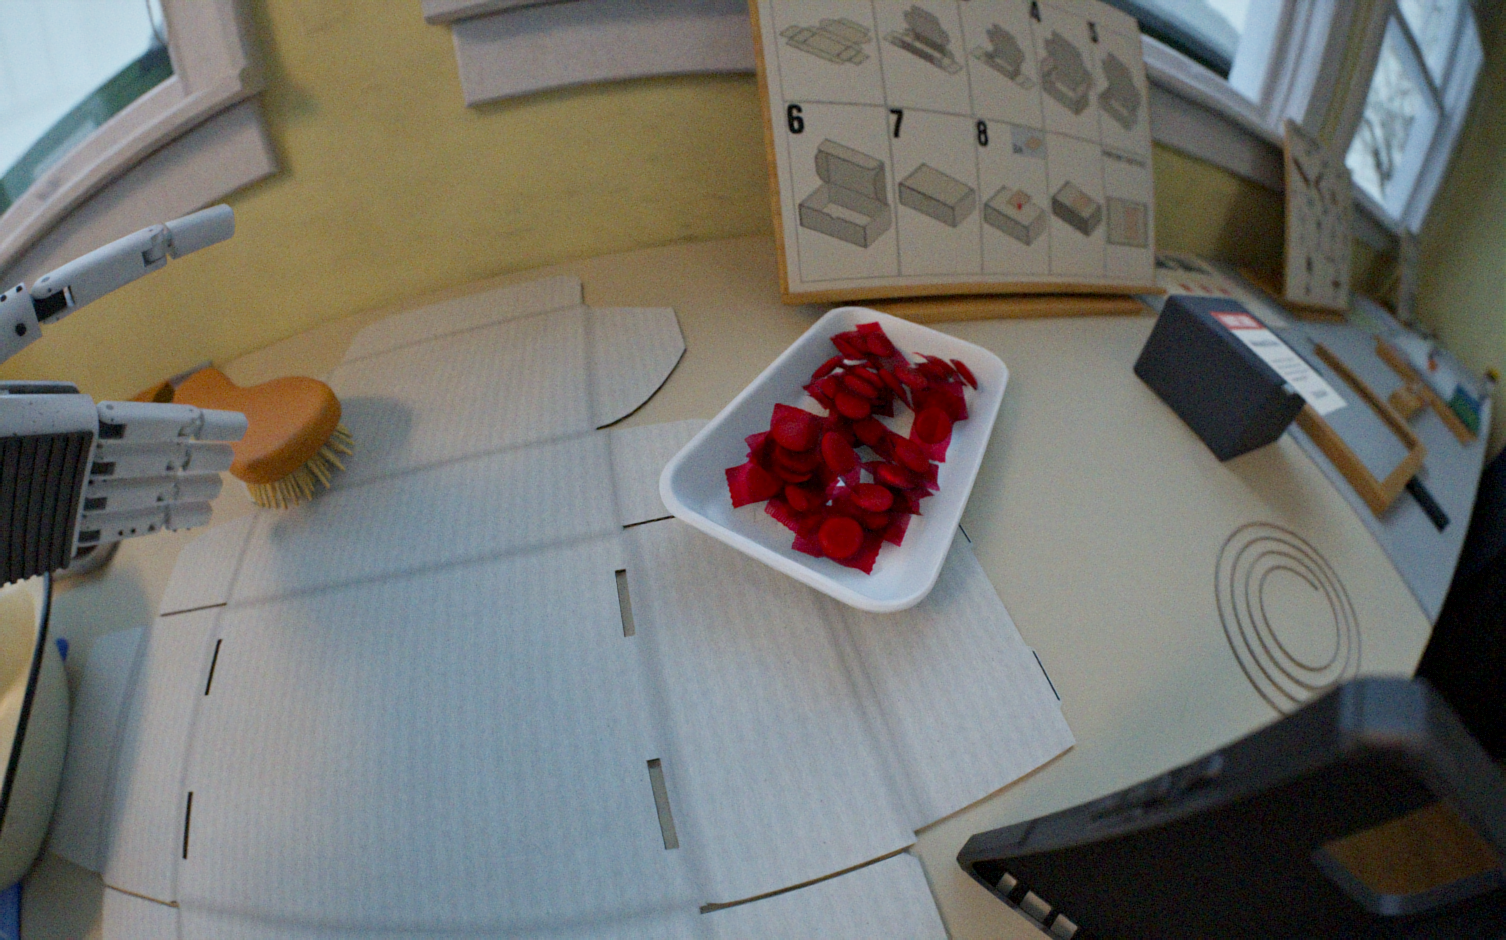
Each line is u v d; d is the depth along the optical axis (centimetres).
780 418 21.2
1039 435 28.5
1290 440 29.8
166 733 13.9
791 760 16.7
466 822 14.5
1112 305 39.6
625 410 28.9
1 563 6.0
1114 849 8.7
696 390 30.6
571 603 20.8
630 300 38.4
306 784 14.3
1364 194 62.6
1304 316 50.2
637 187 41.7
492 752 16.4
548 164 37.7
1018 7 28.2
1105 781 15.5
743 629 20.2
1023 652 19.2
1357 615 18.5
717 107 37.8
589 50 30.4
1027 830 10.5
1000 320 37.8
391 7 23.0
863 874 14.0
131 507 13.2
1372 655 16.5
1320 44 30.3
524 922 12.5
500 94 30.9
